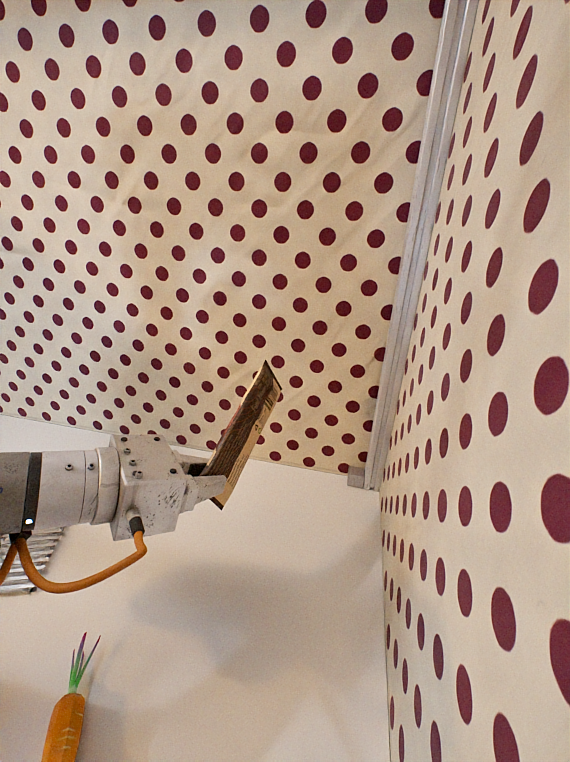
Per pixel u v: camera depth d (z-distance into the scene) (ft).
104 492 0.932
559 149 0.515
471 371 0.767
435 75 1.224
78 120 1.656
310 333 1.831
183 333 2.012
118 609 1.404
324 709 1.137
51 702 1.134
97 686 1.175
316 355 1.875
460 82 1.214
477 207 0.871
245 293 1.822
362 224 1.558
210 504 1.922
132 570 1.557
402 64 1.302
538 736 0.400
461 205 1.024
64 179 1.793
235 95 1.466
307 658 1.266
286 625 1.366
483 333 0.725
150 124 1.590
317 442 2.113
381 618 1.400
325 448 2.117
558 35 0.562
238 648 1.289
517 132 0.679
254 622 1.373
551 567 0.415
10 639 1.296
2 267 2.115
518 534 0.496
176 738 1.065
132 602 1.430
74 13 1.478
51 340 2.267
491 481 0.602
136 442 1.127
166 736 1.068
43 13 1.505
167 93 1.522
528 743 0.416
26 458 0.887
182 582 1.513
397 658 1.110
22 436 2.445
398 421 1.677
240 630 1.345
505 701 0.476
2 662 1.230
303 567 1.593
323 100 1.403
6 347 2.387
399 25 1.260
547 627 0.408
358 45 1.309
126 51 1.492
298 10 1.307
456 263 0.999
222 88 1.467
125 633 1.325
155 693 1.163
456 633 0.670
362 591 1.499
